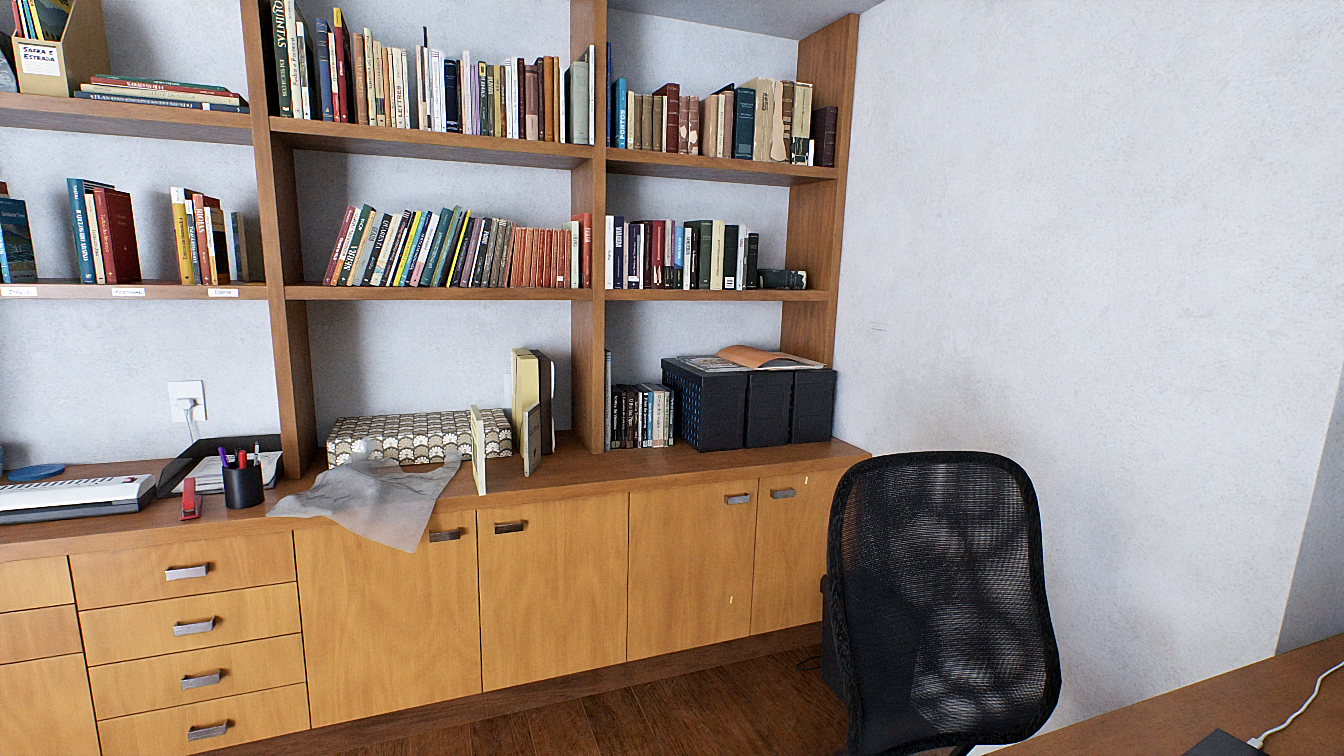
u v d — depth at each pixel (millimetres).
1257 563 1142
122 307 1775
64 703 1433
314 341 1963
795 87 2061
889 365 2028
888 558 1172
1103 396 1389
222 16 1733
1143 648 1334
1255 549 1144
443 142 1710
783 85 2046
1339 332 1026
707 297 2077
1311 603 1138
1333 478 1082
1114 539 1381
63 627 1405
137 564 1433
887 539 1172
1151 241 1283
